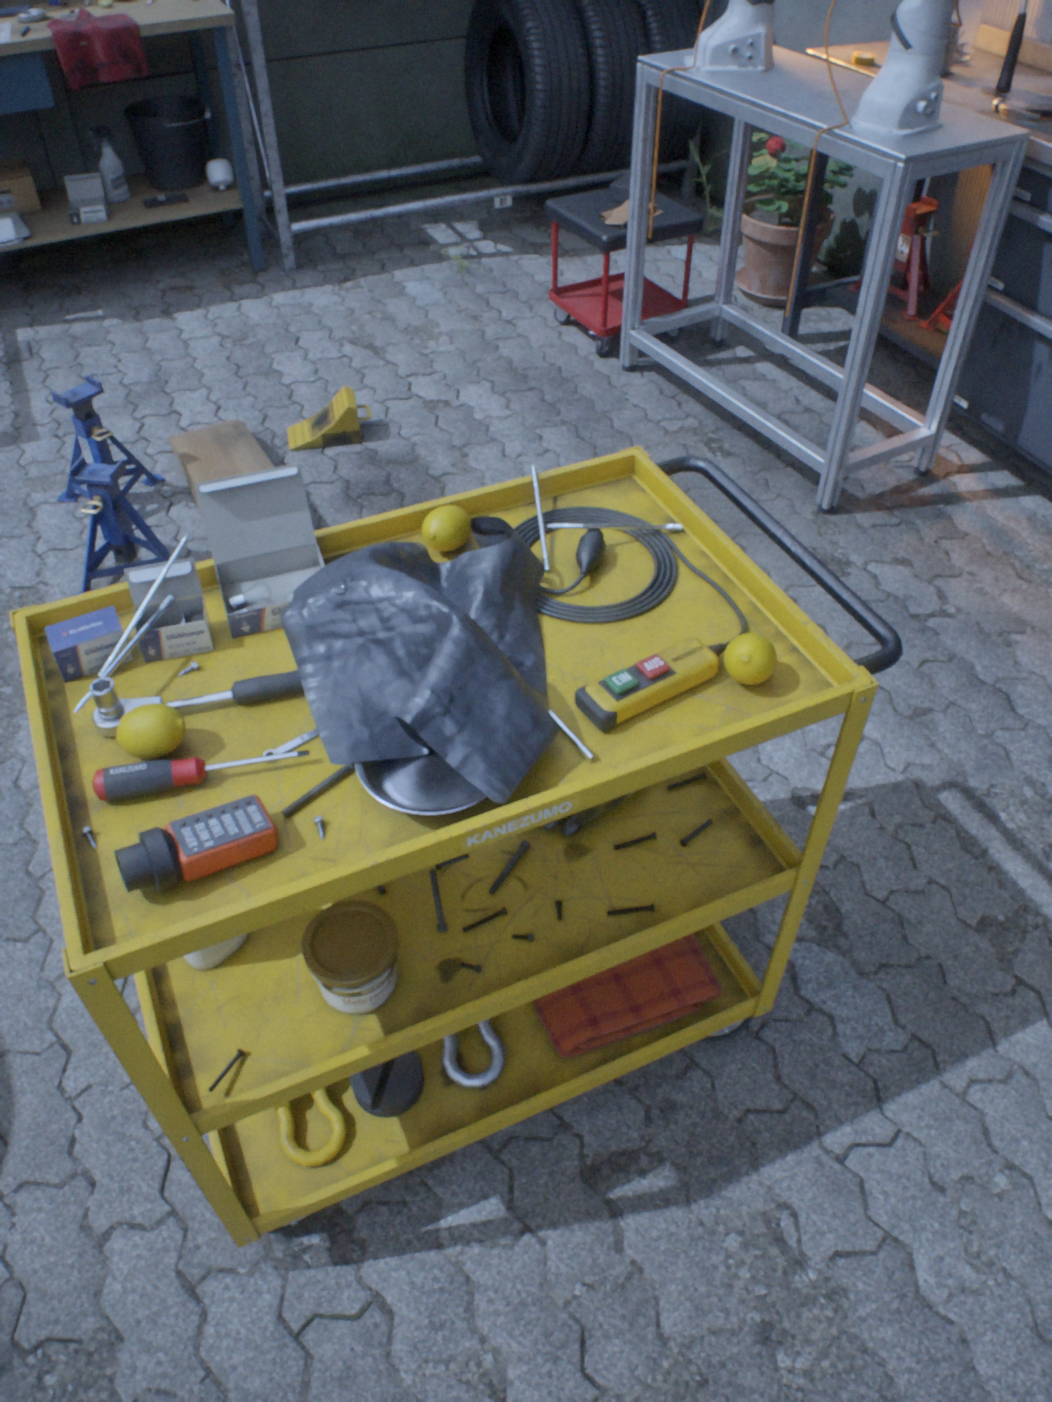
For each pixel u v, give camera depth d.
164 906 0.901
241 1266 1.389
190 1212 1.439
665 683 1.057
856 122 2.155
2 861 1.877
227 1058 1.134
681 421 2.968
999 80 2.447
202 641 1.125
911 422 2.714
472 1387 1.284
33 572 2.491
